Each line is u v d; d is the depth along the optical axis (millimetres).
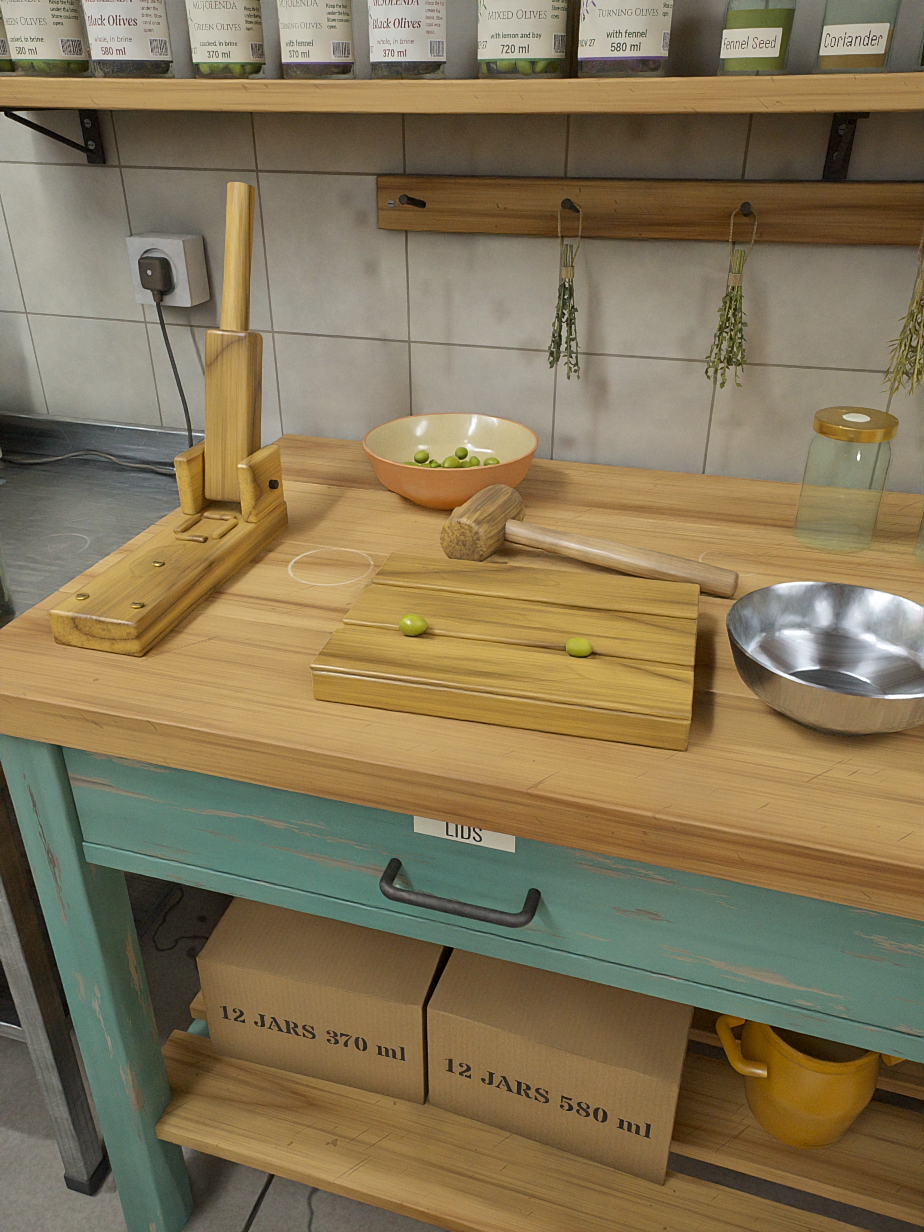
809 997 755
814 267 1113
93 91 1036
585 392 1257
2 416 1491
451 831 785
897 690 783
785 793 689
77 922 979
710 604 938
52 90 1049
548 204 1145
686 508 1149
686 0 1034
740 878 672
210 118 1238
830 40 875
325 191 1237
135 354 1429
